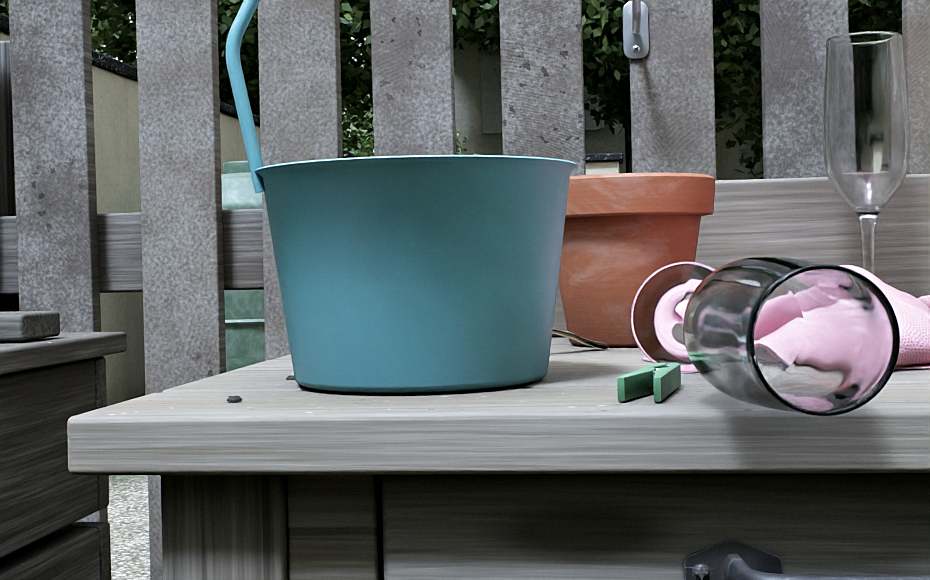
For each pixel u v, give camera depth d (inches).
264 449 20.02
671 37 42.15
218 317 44.19
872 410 18.92
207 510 21.08
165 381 44.43
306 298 22.94
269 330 43.95
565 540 20.39
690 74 42.09
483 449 19.59
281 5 43.78
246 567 21.01
